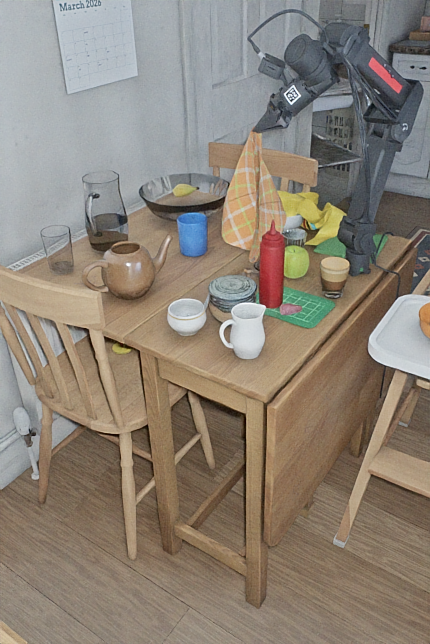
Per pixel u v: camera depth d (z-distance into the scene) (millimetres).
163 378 1354
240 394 1203
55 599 1582
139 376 1652
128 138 1933
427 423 2112
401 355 1178
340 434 1552
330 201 3879
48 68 1600
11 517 1811
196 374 1255
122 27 1765
